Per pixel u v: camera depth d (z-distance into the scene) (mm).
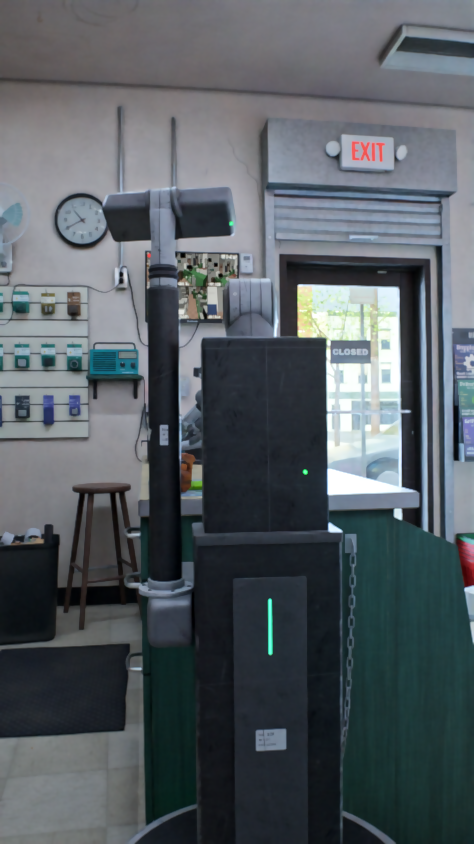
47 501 3860
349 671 1522
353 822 1313
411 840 1577
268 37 3449
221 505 989
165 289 1041
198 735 969
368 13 3237
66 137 3885
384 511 1551
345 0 3132
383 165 3901
